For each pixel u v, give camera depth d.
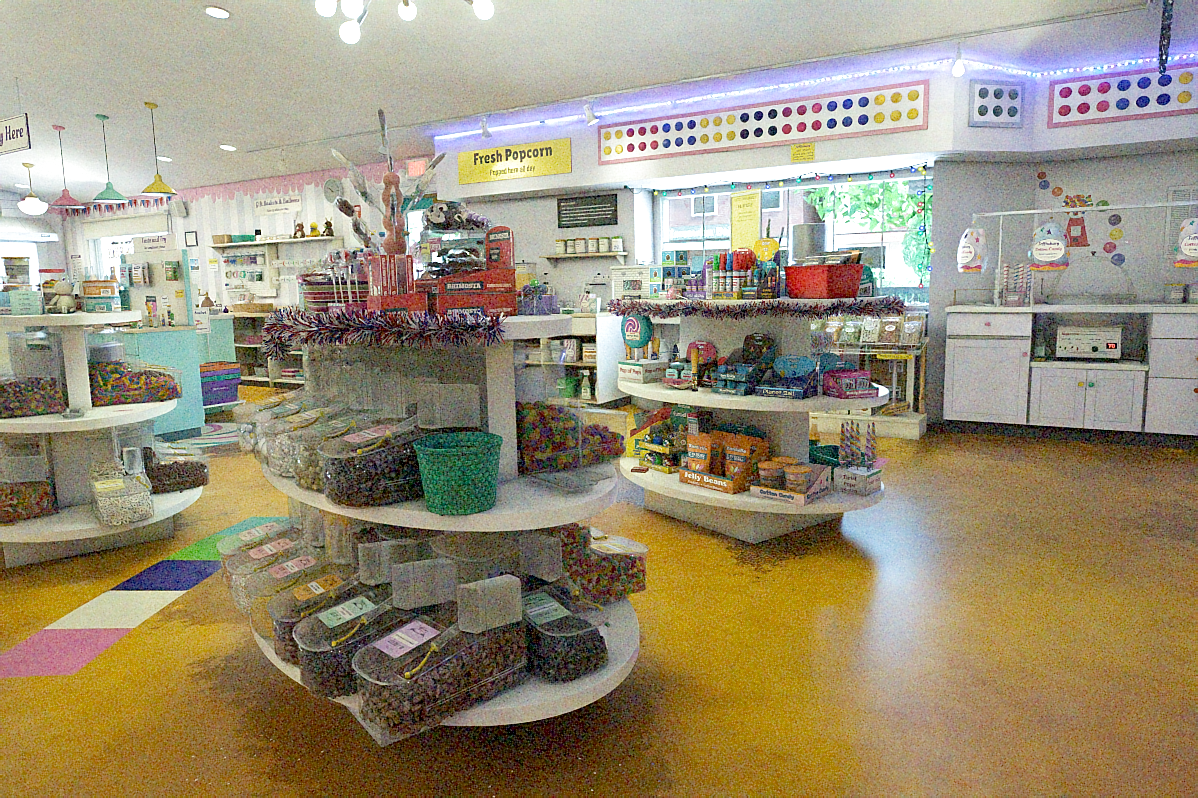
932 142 5.435
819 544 3.401
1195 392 4.942
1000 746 1.913
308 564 2.217
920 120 5.444
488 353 1.918
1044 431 5.486
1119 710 2.059
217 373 7.068
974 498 4.053
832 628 2.581
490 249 2.135
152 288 6.365
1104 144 5.304
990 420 5.586
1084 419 5.288
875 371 6.249
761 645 2.472
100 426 3.132
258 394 8.713
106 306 3.416
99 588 3.064
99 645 2.565
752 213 3.659
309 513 2.361
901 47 5.160
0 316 3.172
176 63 6.212
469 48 5.612
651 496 3.954
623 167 6.684
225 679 2.325
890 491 4.220
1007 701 2.115
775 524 3.500
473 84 6.287
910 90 5.452
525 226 7.830
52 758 1.944
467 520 1.707
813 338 3.715
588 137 6.821
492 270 1.998
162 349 5.933
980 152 5.519
